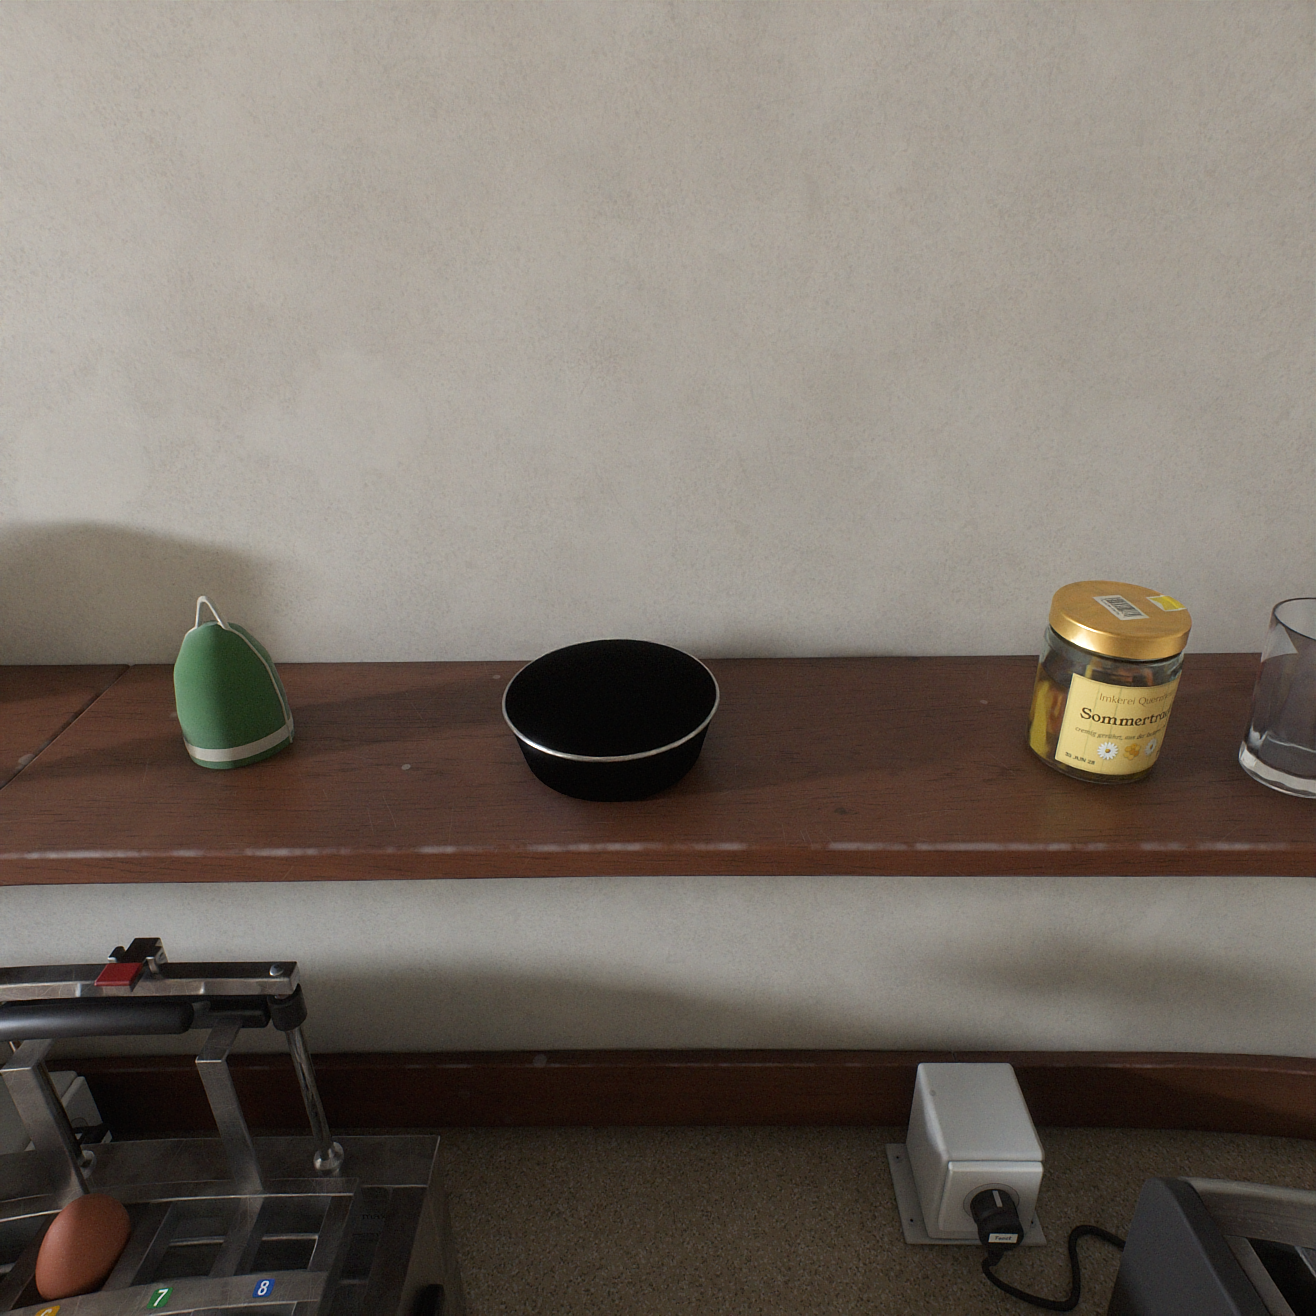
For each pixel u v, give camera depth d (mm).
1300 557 690
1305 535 682
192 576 705
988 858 534
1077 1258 842
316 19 545
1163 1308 706
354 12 543
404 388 639
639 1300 819
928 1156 845
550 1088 935
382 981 897
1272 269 602
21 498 679
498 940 872
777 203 585
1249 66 555
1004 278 604
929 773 591
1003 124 565
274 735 618
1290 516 676
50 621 724
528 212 589
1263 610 710
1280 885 831
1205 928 855
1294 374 631
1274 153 574
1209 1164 924
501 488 671
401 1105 948
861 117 564
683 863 539
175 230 596
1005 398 639
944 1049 932
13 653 737
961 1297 818
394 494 674
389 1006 912
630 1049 937
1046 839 535
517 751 620
